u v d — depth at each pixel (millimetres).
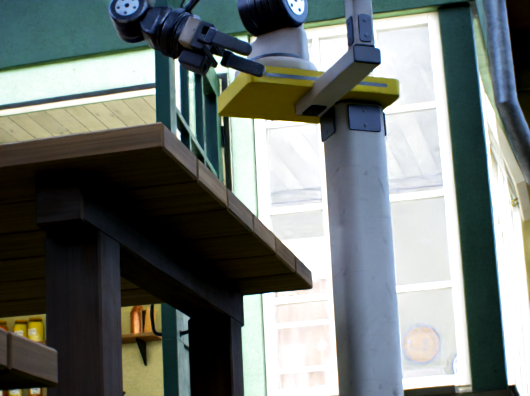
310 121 2208
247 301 4636
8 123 6461
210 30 1743
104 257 1523
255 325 4605
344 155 2090
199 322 2060
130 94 4977
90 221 1505
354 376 1995
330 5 4830
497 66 4426
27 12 5145
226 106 2120
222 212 1700
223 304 2039
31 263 1922
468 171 4562
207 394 2026
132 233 1648
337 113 2113
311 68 2091
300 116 2182
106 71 5012
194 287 1892
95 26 5050
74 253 1518
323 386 4519
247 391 4550
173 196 1620
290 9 2123
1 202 1610
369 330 2011
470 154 4576
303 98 2090
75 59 5062
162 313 3673
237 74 2104
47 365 1052
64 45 5062
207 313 2031
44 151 1474
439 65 4719
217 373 2031
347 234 2056
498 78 4415
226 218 1730
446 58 4690
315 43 4867
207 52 1769
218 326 2051
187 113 4183
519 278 7323
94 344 1482
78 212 1486
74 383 1476
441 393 4359
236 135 4811
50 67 5078
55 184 1502
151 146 1443
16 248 1833
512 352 5731
